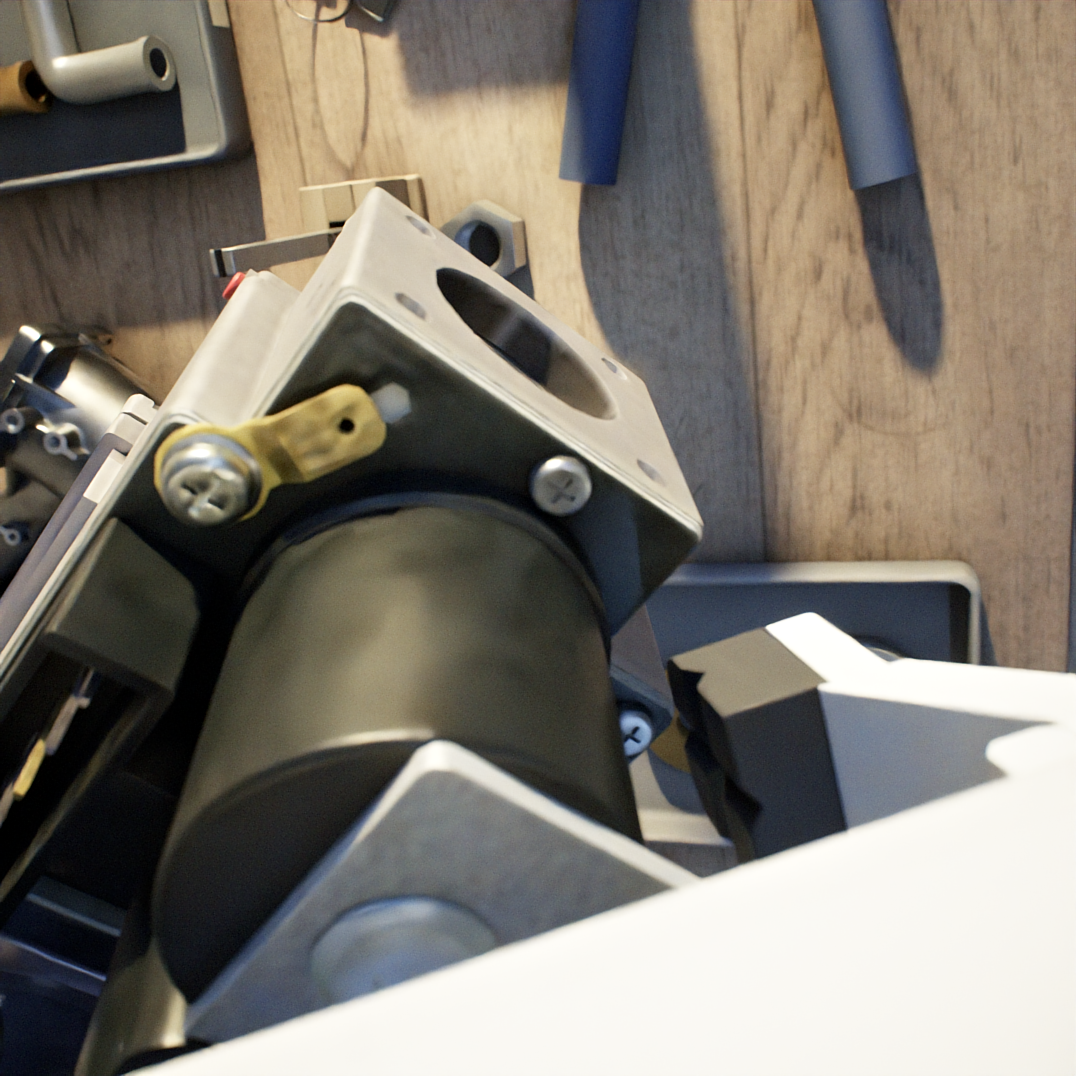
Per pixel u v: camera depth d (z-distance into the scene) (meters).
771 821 0.089
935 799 0.082
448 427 0.096
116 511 0.098
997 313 0.396
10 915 0.096
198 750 0.080
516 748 0.069
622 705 0.112
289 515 0.098
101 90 0.444
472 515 0.094
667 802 0.499
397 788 0.067
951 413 0.412
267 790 0.068
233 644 0.090
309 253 0.380
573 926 0.072
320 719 0.069
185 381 0.101
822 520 0.440
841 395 0.421
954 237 0.392
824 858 0.052
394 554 0.086
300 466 0.093
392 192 0.420
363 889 0.070
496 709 0.071
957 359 0.405
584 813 0.070
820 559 0.445
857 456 0.427
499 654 0.077
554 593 0.090
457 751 0.067
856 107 0.368
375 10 0.421
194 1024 0.075
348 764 0.067
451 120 0.429
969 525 0.424
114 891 0.113
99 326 0.494
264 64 0.443
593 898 0.071
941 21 0.371
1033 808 0.051
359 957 0.070
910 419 0.417
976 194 0.386
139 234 0.485
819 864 0.052
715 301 0.423
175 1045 0.075
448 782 0.066
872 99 0.365
